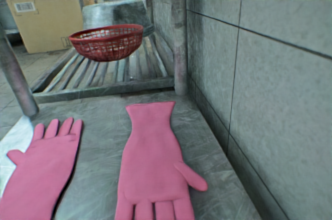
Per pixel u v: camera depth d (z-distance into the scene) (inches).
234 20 12.61
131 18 44.60
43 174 13.19
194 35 21.97
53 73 31.48
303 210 8.82
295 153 8.83
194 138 15.91
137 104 20.58
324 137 7.22
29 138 17.71
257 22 10.25
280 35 8.73
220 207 10.81
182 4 17.93
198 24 20.00
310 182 8.19
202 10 18.22
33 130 18.76
